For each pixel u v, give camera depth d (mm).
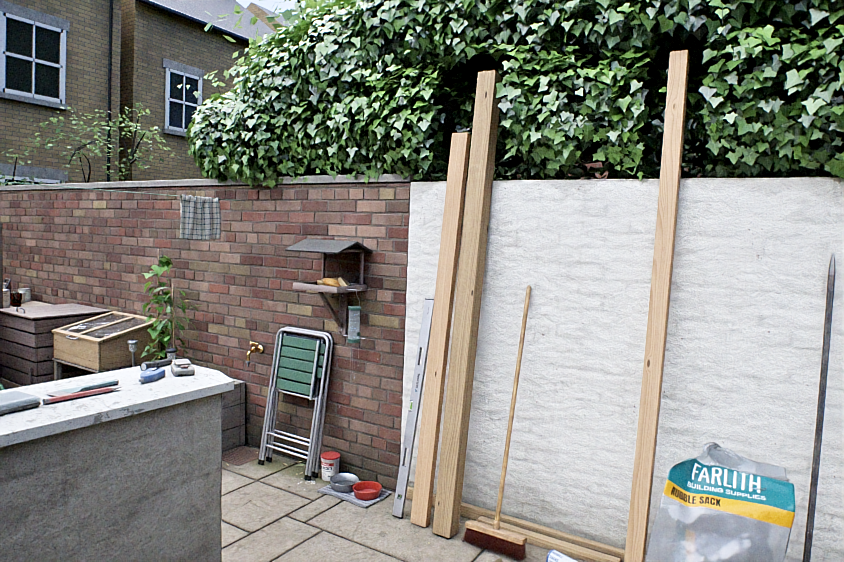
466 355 2963
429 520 3079
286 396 3920
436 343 3108
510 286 3048
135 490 2002
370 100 3462
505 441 3105
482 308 3139
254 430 4099
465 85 3324
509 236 3043
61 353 4414
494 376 3120
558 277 2914
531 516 3043
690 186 2581
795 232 2381
